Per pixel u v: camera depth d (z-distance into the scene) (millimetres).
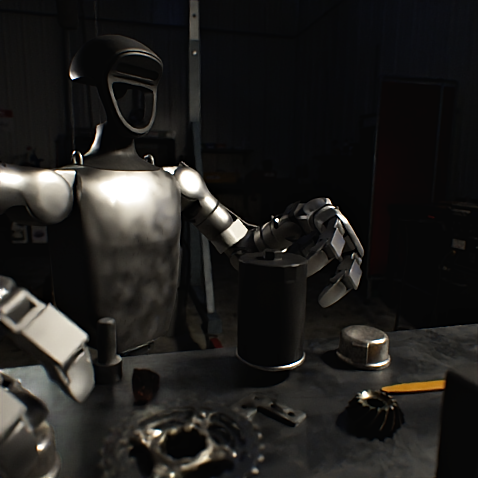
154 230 652
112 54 580
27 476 285
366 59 4841
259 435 301
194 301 2797
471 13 3336
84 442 348
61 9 2467
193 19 2721
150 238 646
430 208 2997
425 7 3868
